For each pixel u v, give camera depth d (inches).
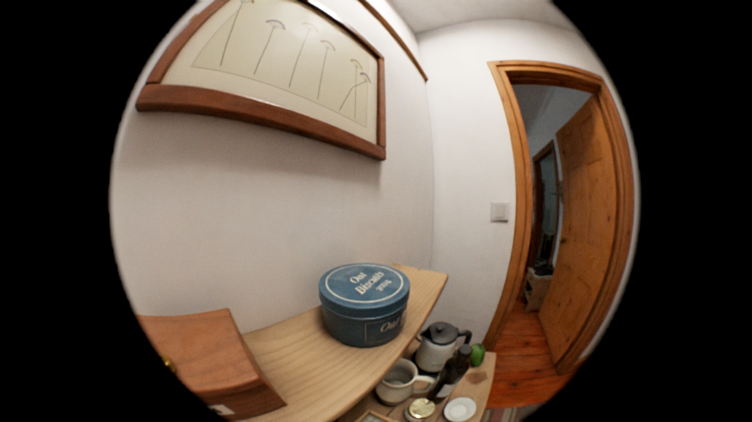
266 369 2.88
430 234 28.63
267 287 6.27
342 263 10.77
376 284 7.34
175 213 2.87
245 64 4.20
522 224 19.26
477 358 10.84
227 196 5.03
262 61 4.88
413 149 21.39
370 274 8.50
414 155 21.64
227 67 3.48
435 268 29.66
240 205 5.55
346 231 11.16
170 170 2.58
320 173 9.31
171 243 2.54
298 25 5.67
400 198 17.97
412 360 14.11
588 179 15.81
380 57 13.26
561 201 36.17
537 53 11.36
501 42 16.58
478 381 7.74
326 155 9.63
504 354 22.54
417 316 7.79
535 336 21.87
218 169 4.60
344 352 5.04
